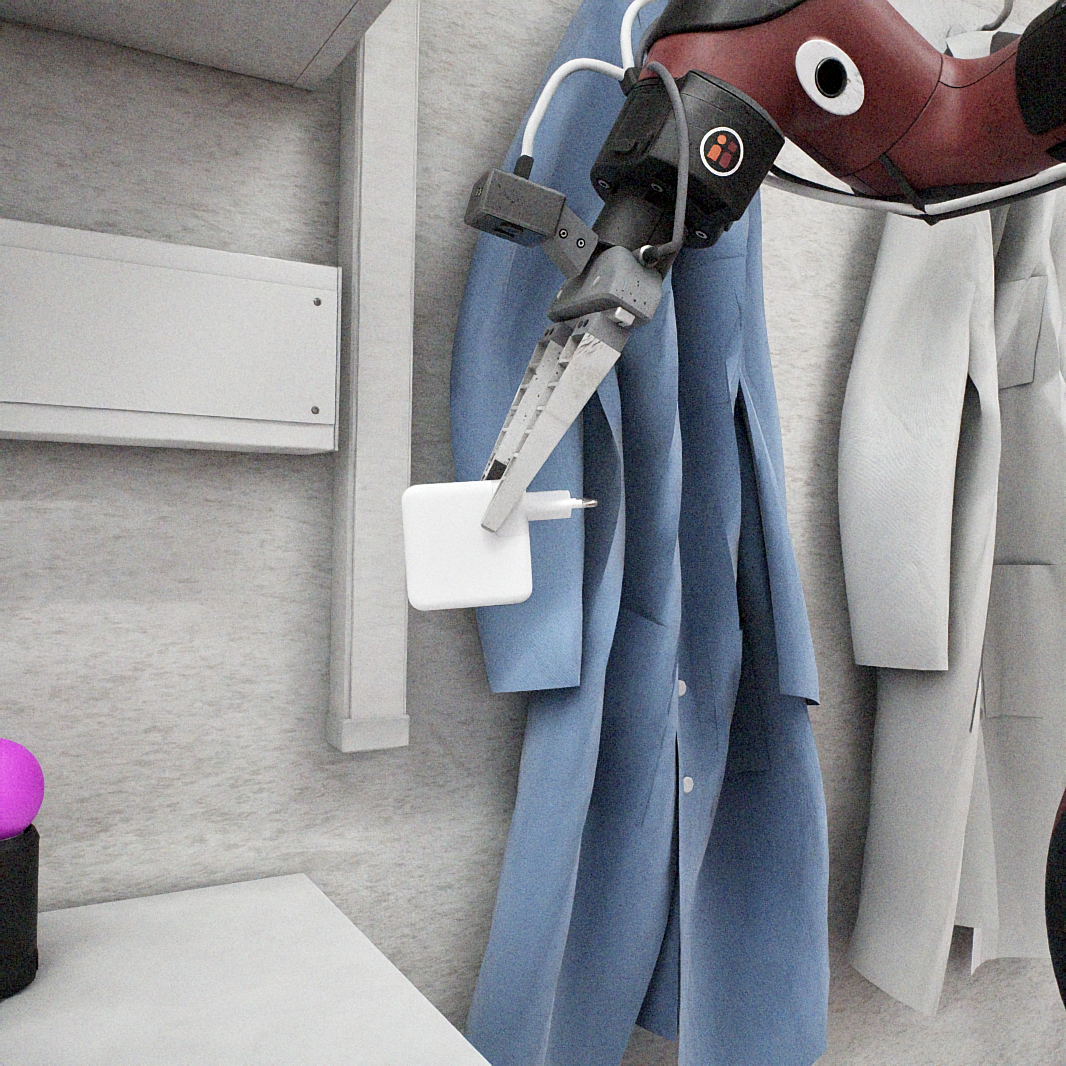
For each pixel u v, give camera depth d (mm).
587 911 862
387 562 773
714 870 951
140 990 577
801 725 900
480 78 857
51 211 696
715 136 493
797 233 1036
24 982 572
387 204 772
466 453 801
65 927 665
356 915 806
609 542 796
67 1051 509
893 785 1004
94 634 710
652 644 826
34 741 692
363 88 762
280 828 776
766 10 512
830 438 1060
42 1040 519
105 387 644
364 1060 506
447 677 844
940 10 1113
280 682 775
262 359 693
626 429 843
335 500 787
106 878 715
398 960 824
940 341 1006
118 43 708
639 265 516
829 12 527
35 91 690
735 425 901
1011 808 1153
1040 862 1134
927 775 981
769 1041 926
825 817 918
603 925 861
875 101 553
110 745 716
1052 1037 1251
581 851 861
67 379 633
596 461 836
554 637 774
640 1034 943
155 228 729
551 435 523
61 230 632
